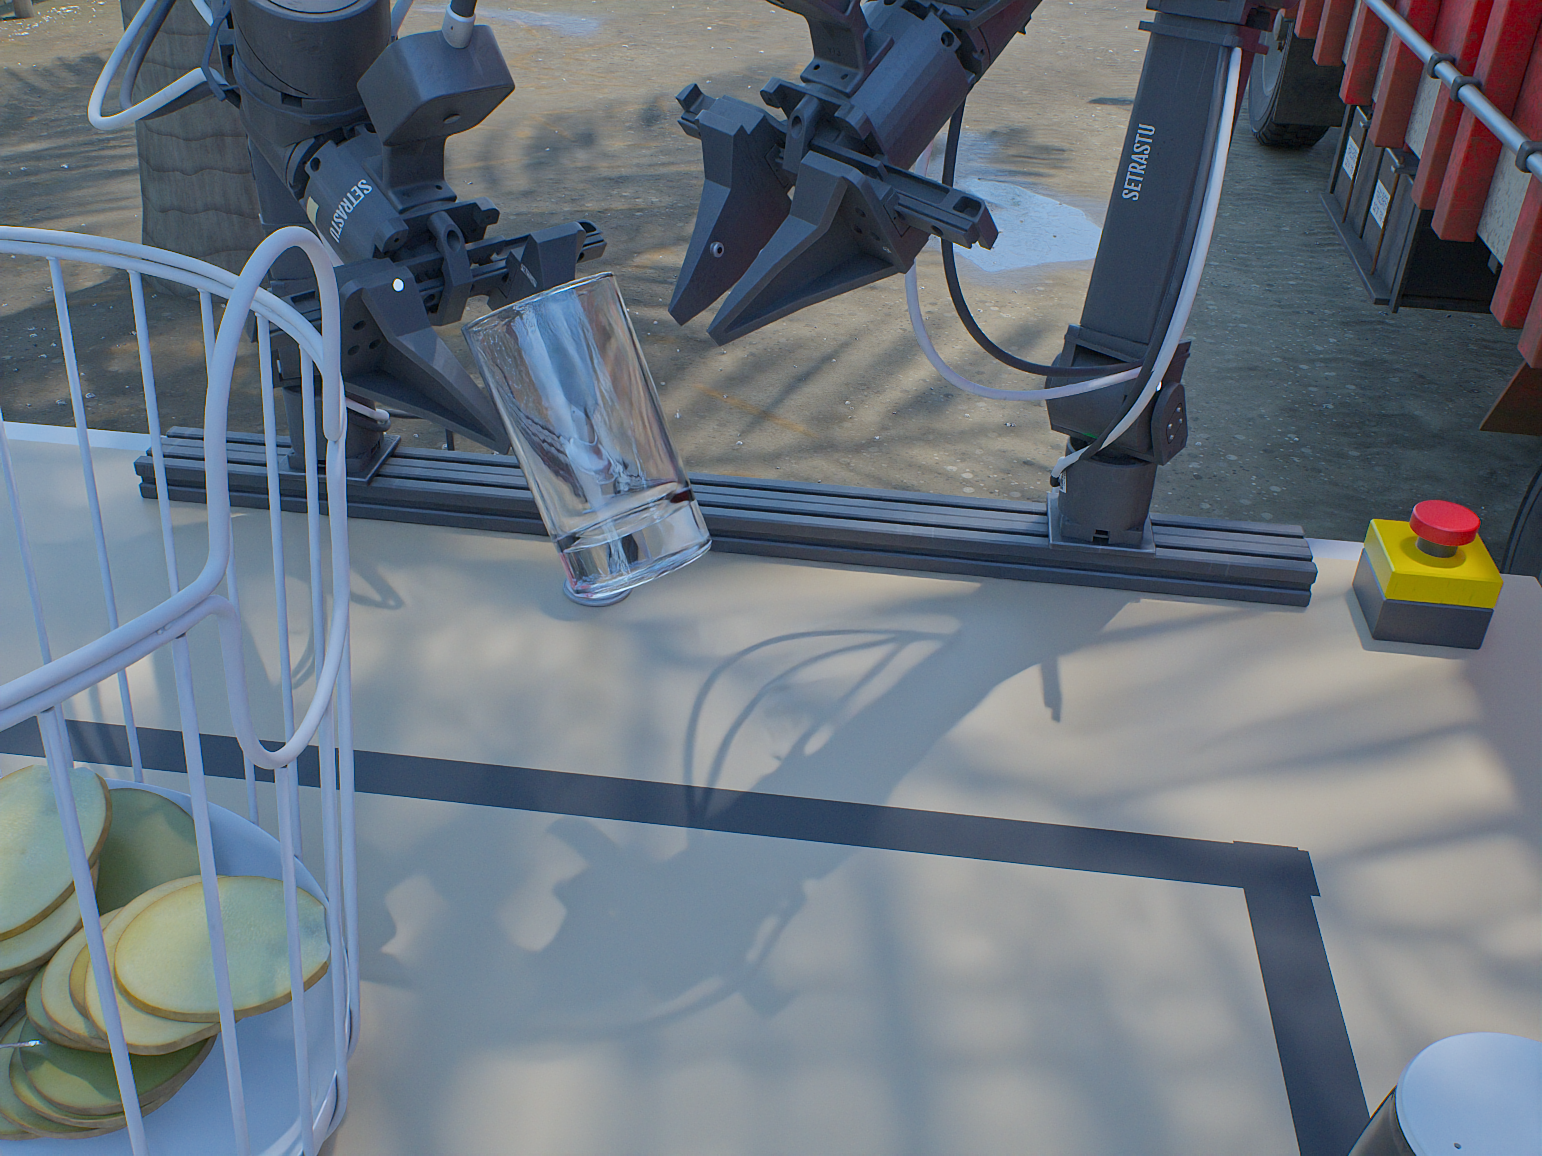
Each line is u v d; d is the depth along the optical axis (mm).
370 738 821
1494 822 788
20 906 605
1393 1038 661
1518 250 1811
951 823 775
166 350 2988
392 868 734
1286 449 2750
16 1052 588
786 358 3043
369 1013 656
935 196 556
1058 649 916
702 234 588
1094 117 4764
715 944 697
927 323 3228
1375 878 749
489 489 1008
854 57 560
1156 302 860
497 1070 632
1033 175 4197
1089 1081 636
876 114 566
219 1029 555
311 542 554
